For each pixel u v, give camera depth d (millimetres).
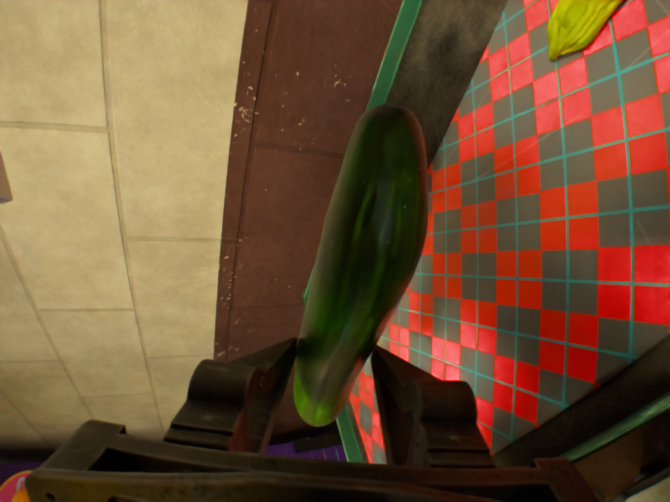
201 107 475
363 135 100
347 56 480
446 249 345
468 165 317
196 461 85
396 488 68
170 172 529
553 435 229
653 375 172
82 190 504
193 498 69
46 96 400
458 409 108
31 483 70
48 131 430
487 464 91
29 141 430
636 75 179
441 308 350
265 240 681
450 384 115
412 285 399
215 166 544
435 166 362
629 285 187
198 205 585
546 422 236
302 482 68
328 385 166
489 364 288
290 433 1508
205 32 410
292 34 440
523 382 255
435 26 362
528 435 249
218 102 477
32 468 917
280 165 576
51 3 334
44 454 1103
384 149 98
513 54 265
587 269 212
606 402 196
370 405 485
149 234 597
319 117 535
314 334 148
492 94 288
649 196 176
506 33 270
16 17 330
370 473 87
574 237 221
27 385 798
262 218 642
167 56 416
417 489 69
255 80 470
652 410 154
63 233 544
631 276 186
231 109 489
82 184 498
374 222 104
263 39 435
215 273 706
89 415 977
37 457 1110
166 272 668
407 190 102
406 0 381
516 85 264
